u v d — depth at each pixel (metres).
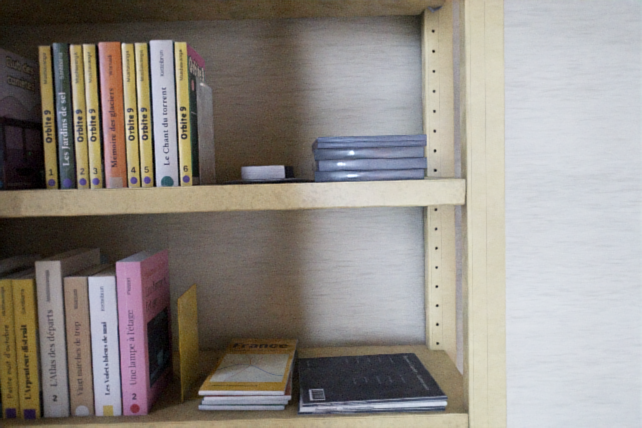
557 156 1.035
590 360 1.059
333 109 1.028
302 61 1.022
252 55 1.021
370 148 0.728
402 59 1.023
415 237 1.043
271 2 0.890
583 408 1.065
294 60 1.022
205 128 0.811
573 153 1.035
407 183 0.709
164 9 0.912
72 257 0.777
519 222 1.042
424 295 1.050
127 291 0.741
